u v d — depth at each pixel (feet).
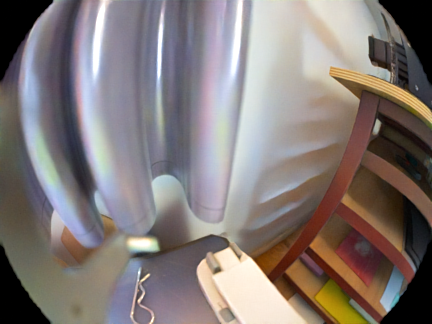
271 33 0.868
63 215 0.314
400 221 0.727
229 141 0.434
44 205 0.415
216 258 0.591
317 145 2.015
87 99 0.227
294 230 3.597
